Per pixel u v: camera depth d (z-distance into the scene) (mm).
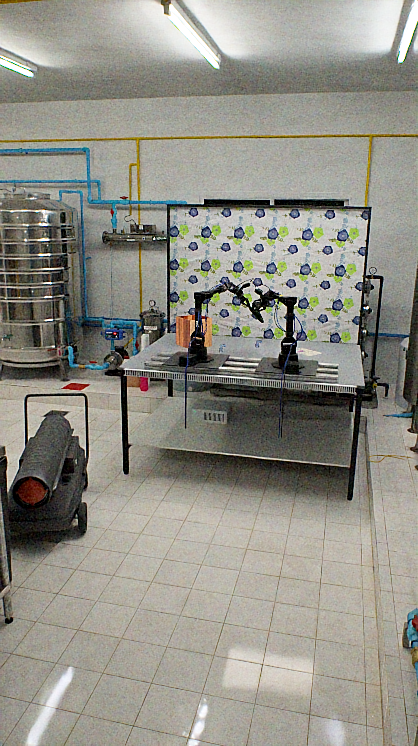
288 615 2670
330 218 4410
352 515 3564
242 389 5473
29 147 6016
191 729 2068
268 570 3006
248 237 4588
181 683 2273
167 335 4848
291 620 2637
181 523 3450
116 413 5293
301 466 4244
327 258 4494
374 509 3334
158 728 2069
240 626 2595
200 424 4409
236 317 4782
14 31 3510
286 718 2118
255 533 3352
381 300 5599
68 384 5626
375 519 3225
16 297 5373
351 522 3483
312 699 2203
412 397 4526
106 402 5393
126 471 4069
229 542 3258
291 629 2579
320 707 2167
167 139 5668
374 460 3996
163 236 5772
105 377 5881
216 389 5332
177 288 4830
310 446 4023
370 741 2024
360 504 3700
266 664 2375
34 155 6026
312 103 5279
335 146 5331
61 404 5508
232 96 5423
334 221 4410
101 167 5895
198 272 4754
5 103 5951
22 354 5524
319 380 3586
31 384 5613
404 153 5211
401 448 4205
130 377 5542
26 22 3338
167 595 2799
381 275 5538
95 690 2232
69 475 3407
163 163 5739
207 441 4087
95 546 3199
